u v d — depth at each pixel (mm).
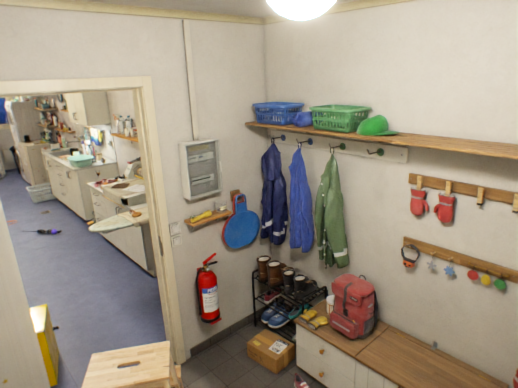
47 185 7621
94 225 3303
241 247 3048
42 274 4216
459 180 1964
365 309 2299
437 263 2164
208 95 2550
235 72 2661
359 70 2250
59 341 3132
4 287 1867
